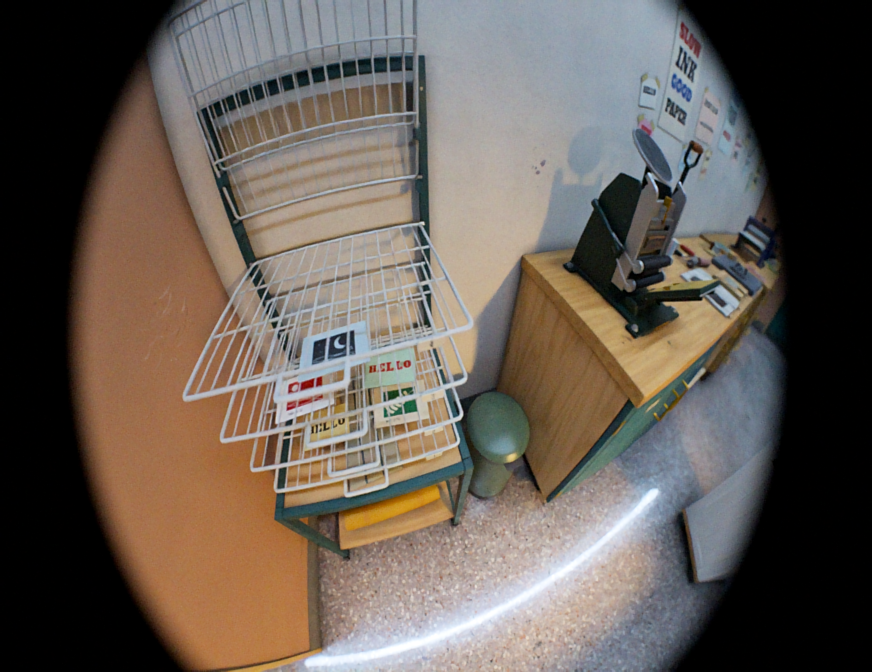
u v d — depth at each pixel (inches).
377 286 28.50
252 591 16.17
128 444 8.47
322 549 32.94
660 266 20.17
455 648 24.06
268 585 18.80
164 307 13.40
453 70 17.89
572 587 27.11
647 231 18.58
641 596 23.17
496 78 18.91
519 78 19.20
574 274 28.12
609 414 20.22
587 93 20.85
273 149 17.42
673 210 18.88
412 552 33.15
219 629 10.69
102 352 7.45
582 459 24.84
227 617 12.01
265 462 25.34
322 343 17.93
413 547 33.65
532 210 28.25
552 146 23.98
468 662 22.71
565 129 23.04
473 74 18.38
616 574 26.58
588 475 32.31
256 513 20.93
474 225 27.49
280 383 10.61
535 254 31.75
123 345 9.18
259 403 26.78
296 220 21.56
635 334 19.80
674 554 25.22
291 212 20.98
